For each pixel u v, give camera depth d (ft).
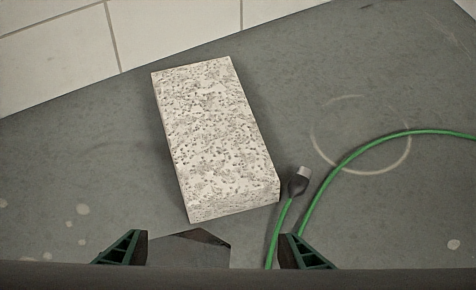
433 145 1.358
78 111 1.435
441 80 1.487
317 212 1.253
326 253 1.193
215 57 1.543
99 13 1.348
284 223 1.237
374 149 1.353
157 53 1.532
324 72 1.505
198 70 1.403
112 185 1.300
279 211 1.255
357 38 1.584
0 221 1.244
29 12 1.252
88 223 1.241
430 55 1.544
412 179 1.300
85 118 1.421
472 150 1.348
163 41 1.510
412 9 1.662
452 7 1.670
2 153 1.359
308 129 1.391
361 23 1.622
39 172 1.324
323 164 1.329
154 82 1.387
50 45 1.347
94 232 1.228
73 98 1.462
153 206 1.266
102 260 0.470
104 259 0.482
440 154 1.342
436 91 1.463
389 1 1.684
